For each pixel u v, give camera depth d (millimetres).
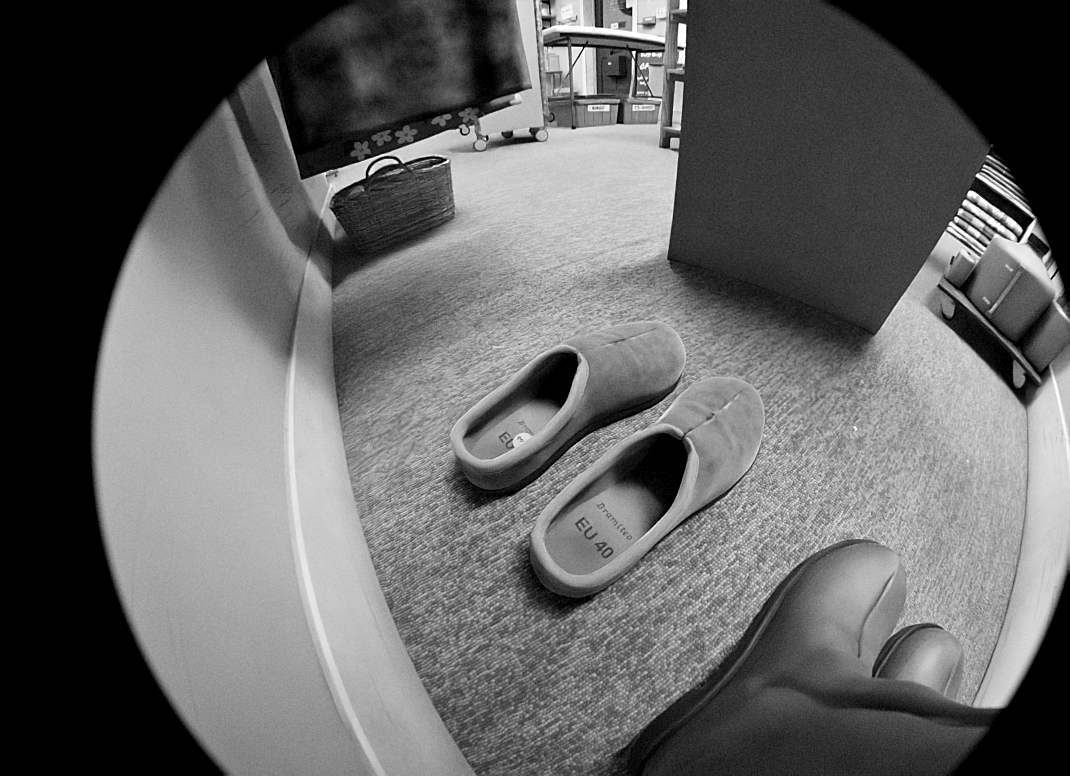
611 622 233
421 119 375
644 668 212
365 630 182
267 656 96
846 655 119
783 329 415
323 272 517
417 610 236
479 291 478
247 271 220
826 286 411
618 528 262
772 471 298
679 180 389
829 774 52
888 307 372
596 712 194
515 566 259
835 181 278
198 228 129
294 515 178
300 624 134
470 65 335
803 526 265
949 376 374
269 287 271
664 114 1044
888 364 382
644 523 263
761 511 276
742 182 349
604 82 2774
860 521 261
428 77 315
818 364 378
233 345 176
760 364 376
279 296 296
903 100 140
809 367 374
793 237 380
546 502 290
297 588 151
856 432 318
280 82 178
